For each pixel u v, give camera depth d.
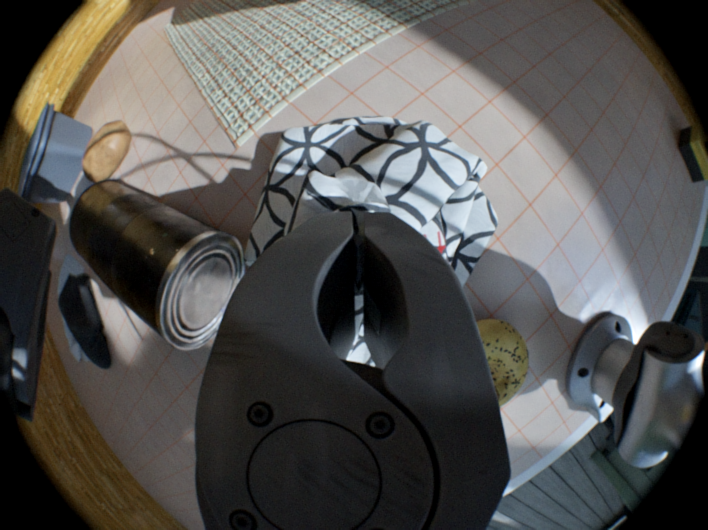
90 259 0.150
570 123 0.172
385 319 0.093
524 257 0.190
